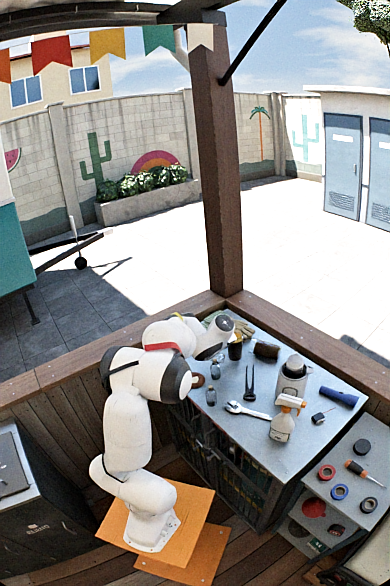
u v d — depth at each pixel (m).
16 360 2.855
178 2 1.025
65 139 5.374
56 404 1.324
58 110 5.001
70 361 1.368
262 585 1.029
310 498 1.084
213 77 1.127
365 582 0.612
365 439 0.930
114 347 0.707
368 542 0.810
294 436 0.956
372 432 0.968
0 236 2.668
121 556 1.250
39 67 0.713
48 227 6.010
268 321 1.501
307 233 4.984
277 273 3.908
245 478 1.119
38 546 0.953
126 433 0.589
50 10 0.838
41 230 5.935
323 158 5.430
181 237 5.243
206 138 1.315
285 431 0.903
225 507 1.536
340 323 2.924
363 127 4.381
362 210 5.196
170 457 1.899
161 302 3.581
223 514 1.494
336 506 0.747
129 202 6.231
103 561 1.208
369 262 3.957
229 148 1.337
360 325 2.851
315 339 1.346
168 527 0.815
